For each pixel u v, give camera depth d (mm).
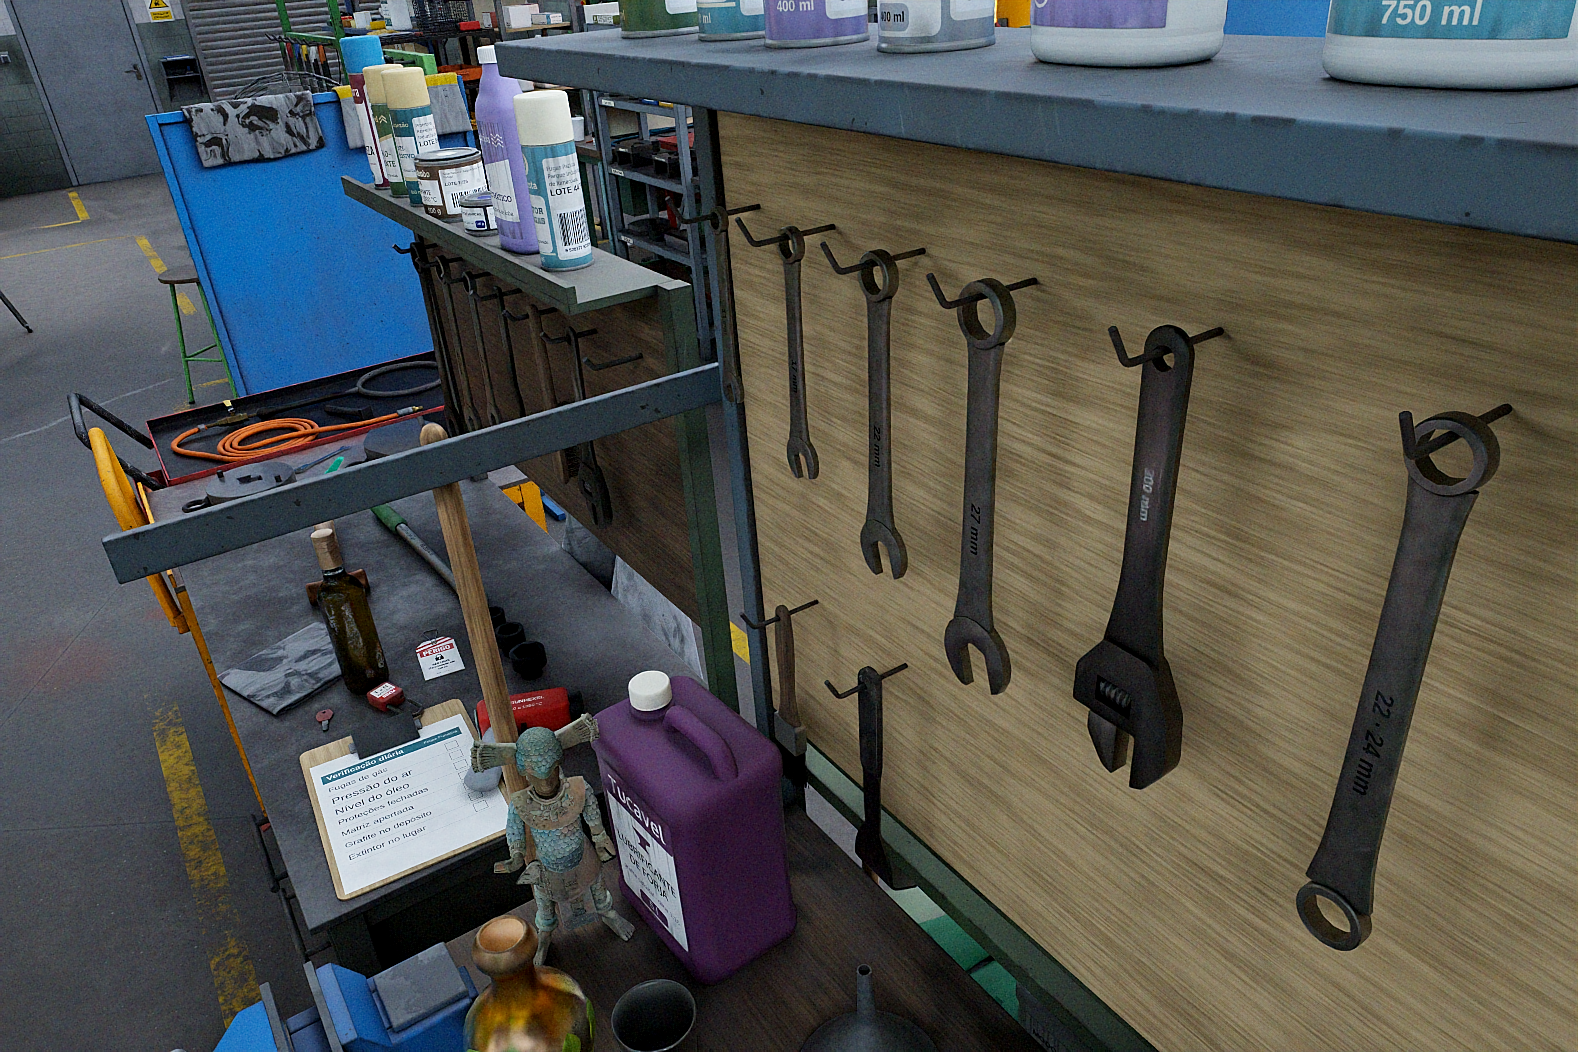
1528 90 354
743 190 959
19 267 8246
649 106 5049
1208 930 762
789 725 1122
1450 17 353
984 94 443
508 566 1972
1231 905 735
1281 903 696
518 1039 924
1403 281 505
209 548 913
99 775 2890
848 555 1011
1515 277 465
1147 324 636
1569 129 296
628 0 790
